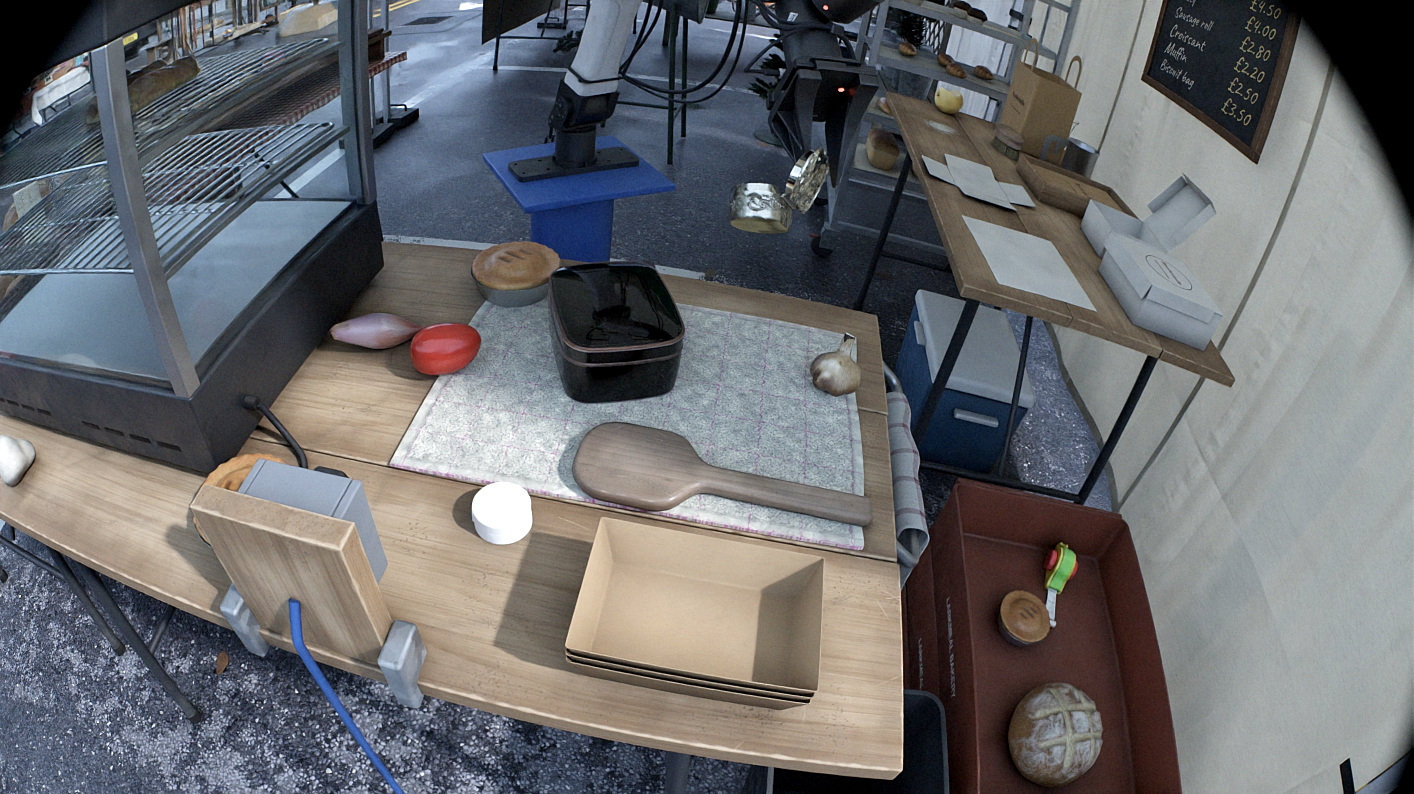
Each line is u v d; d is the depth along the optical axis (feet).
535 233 3.525
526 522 1.908
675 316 2.281
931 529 4.213
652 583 1.797
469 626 1.723
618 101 9.497
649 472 2.049
